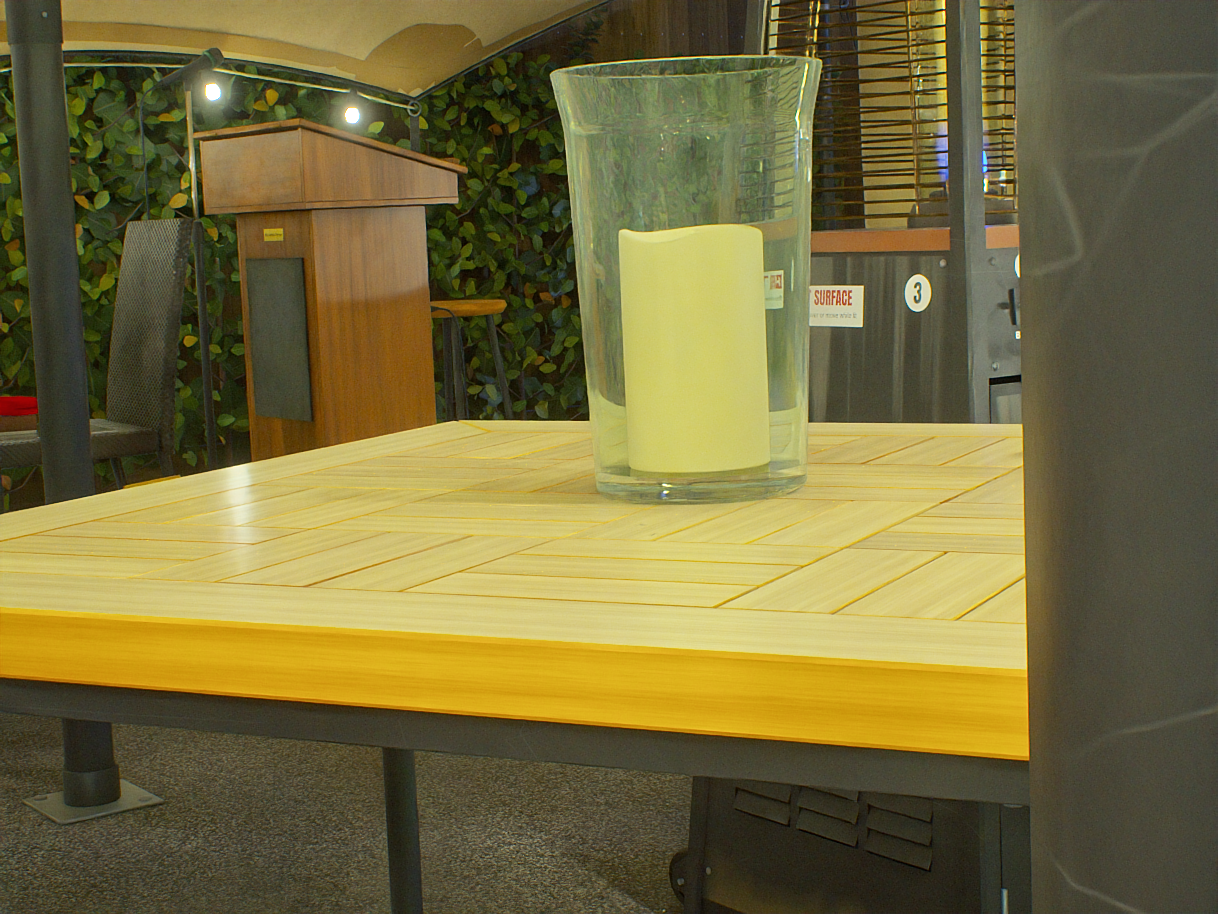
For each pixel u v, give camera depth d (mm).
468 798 3220
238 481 1229
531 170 7595
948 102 2175
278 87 6969
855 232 2300
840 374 2329
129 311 4822
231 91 7030
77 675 825
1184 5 88
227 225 6917
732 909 2511
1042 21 100
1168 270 91
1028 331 106
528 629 749
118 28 6089
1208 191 88
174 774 3439
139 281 4783
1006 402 2198
